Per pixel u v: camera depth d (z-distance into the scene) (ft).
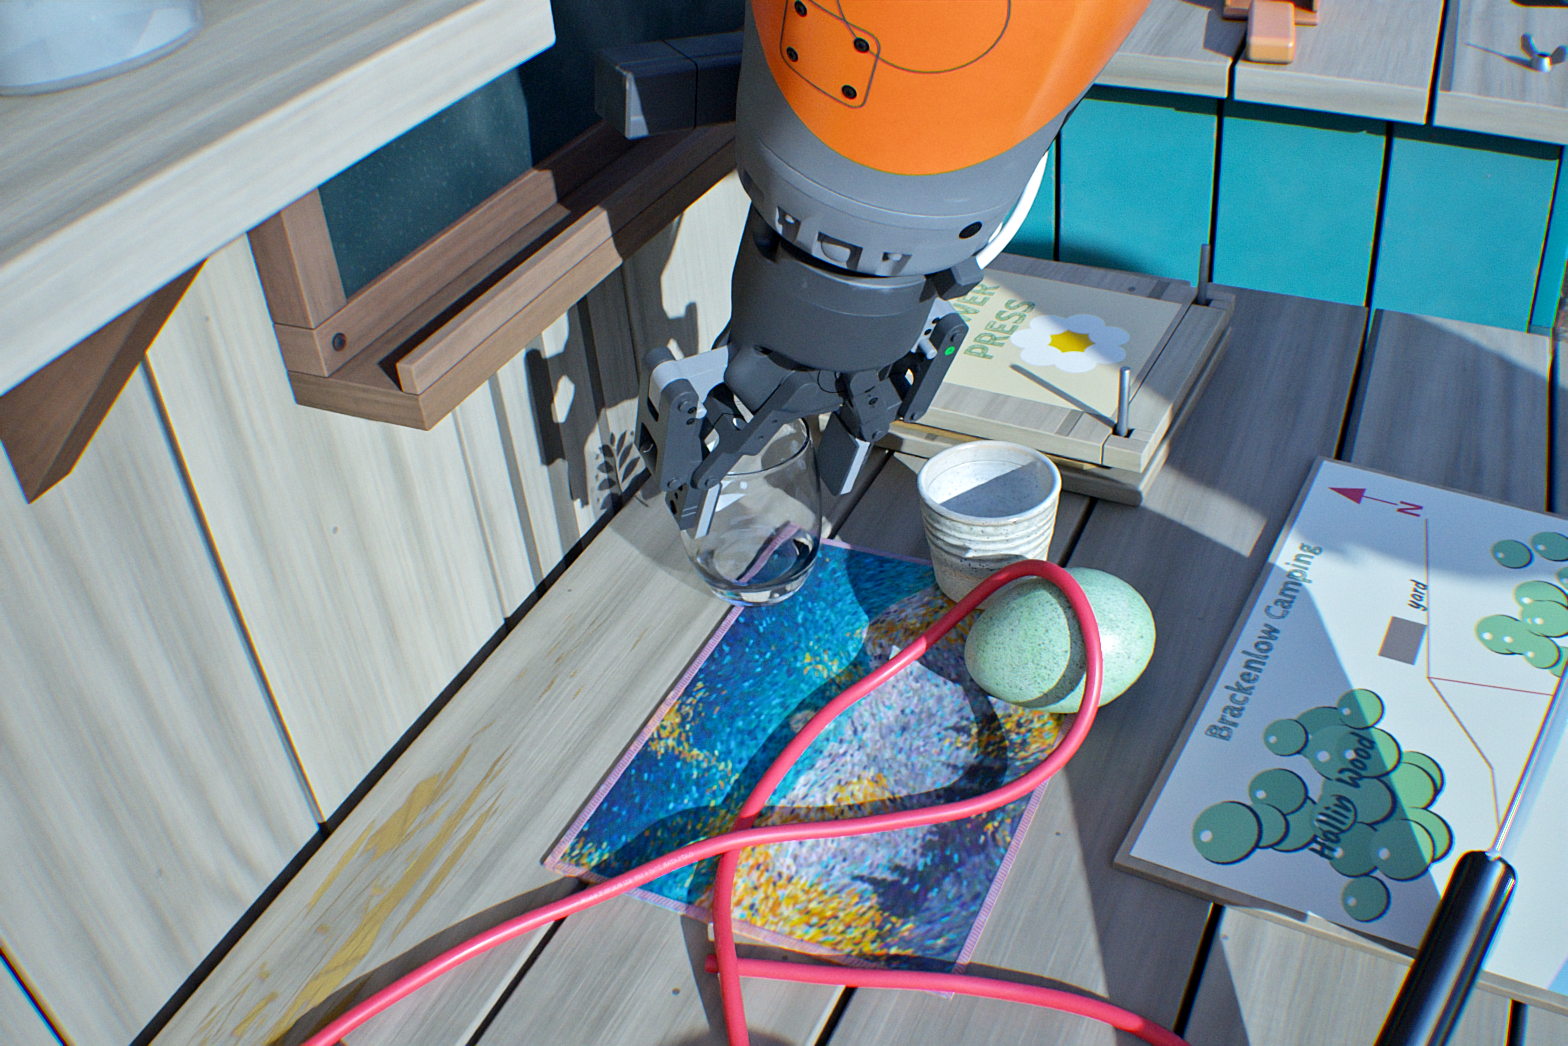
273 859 1.833
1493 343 2.694
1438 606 2.054
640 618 2.204
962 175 1.425
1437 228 3.017
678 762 1.939
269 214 0.899
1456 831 1.705
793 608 2.188
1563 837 1.674
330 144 0.936
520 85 1.925
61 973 1.507
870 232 1.493
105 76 1.006
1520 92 2.748
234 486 1.658
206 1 1.162
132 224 0.795
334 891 1.790
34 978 1.470
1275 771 1.822
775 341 1.703
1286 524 2.248
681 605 2.223
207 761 1.690
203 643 1.653
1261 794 1.792
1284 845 1.719
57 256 0.750
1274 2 3.102
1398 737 1.848
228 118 0.881
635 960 1.680
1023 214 1.605
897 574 2.237
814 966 1.629
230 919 1.769
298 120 0.903
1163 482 2.395
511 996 1.645
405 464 1.955
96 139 0.881
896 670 2.024
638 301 2.451
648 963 1.675
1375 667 1.962
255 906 1.812
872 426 2.008
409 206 1.766
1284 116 3.030
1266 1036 1.519
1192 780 1.824
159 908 1.645
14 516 1.365
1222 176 3.172
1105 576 1.895
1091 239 3.404
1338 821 1.741
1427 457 2.397
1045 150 1.496
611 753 1.970
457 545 2.103
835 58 1.319
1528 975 1.517
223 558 1.662
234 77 0.957
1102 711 1.967
